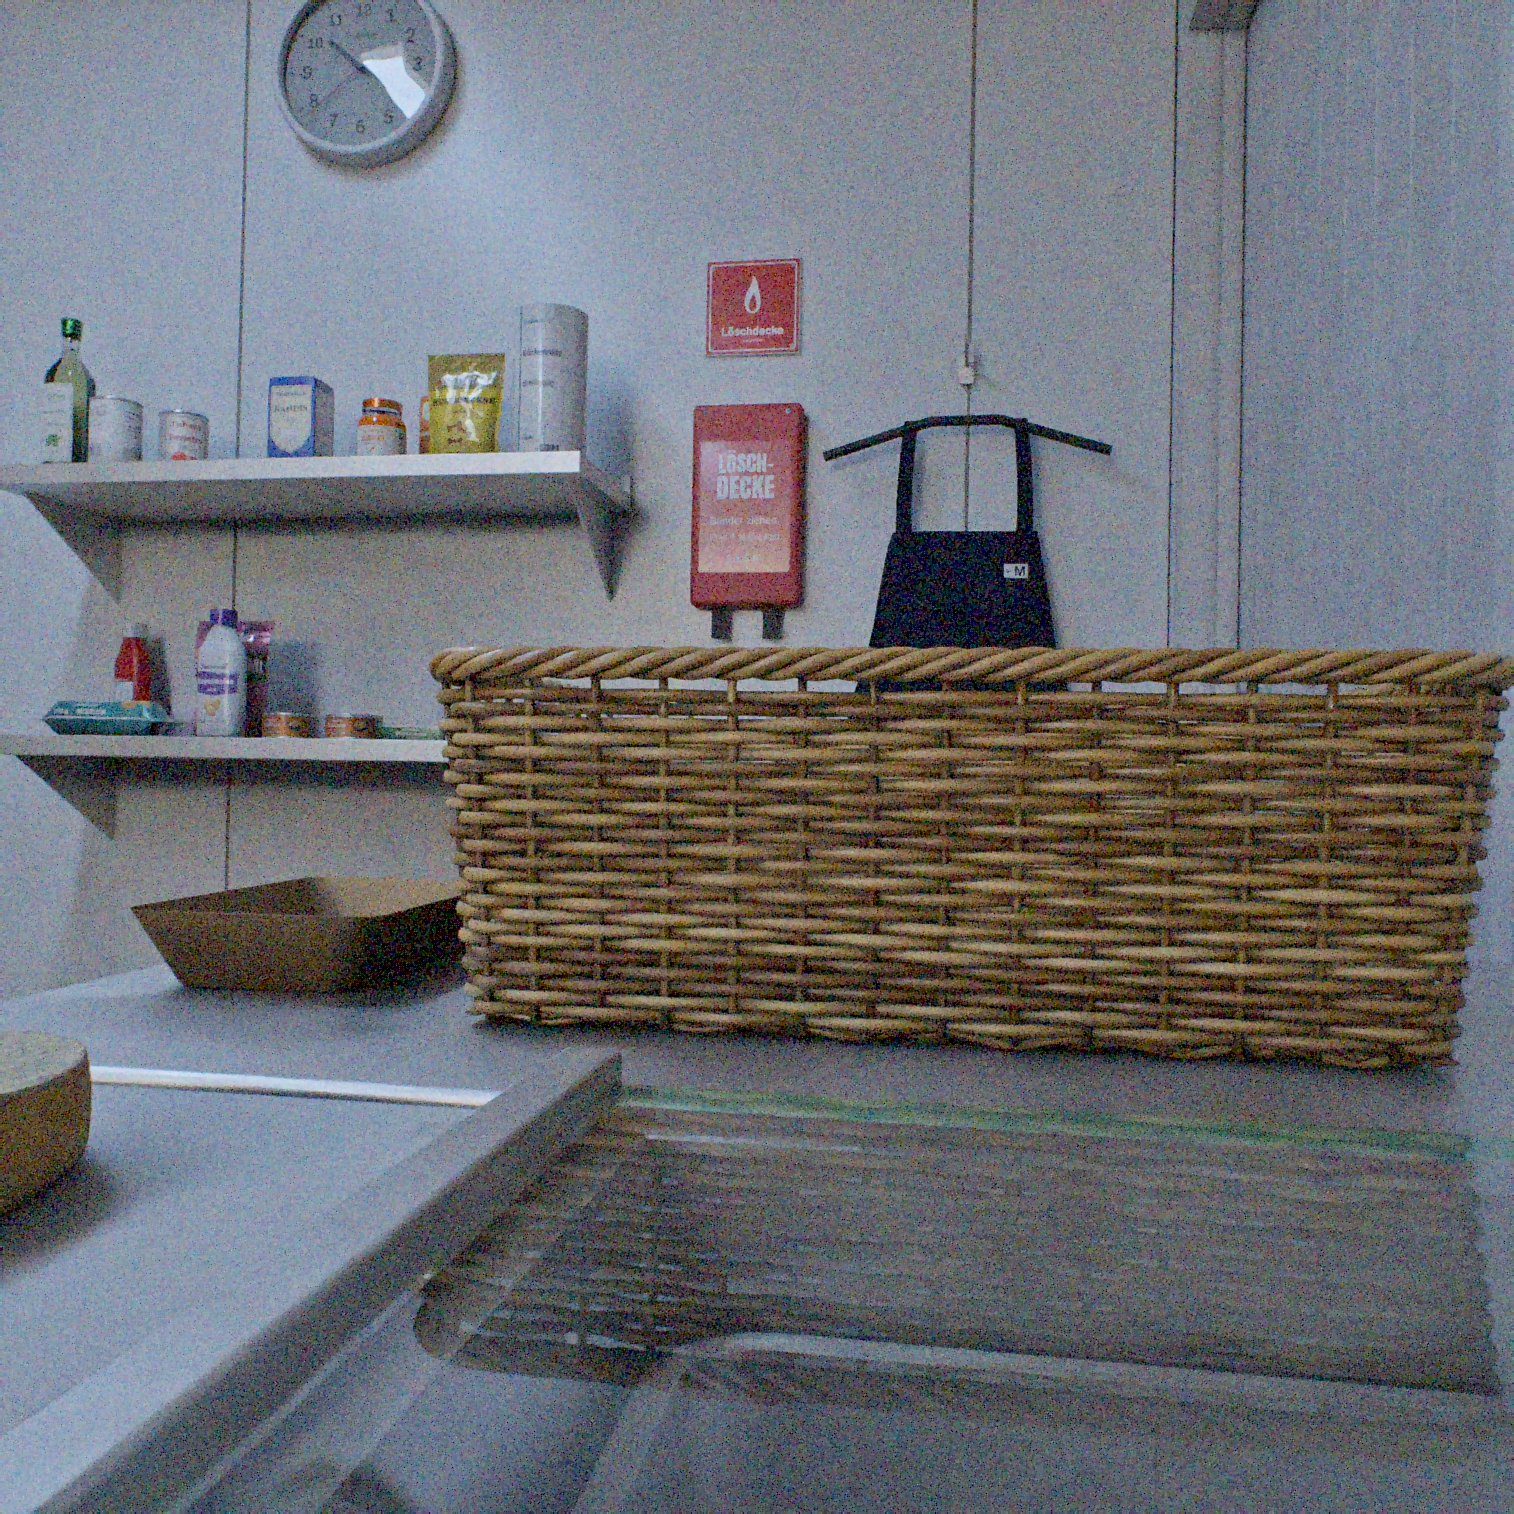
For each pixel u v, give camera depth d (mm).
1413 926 381
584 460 1743
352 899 646
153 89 2141
